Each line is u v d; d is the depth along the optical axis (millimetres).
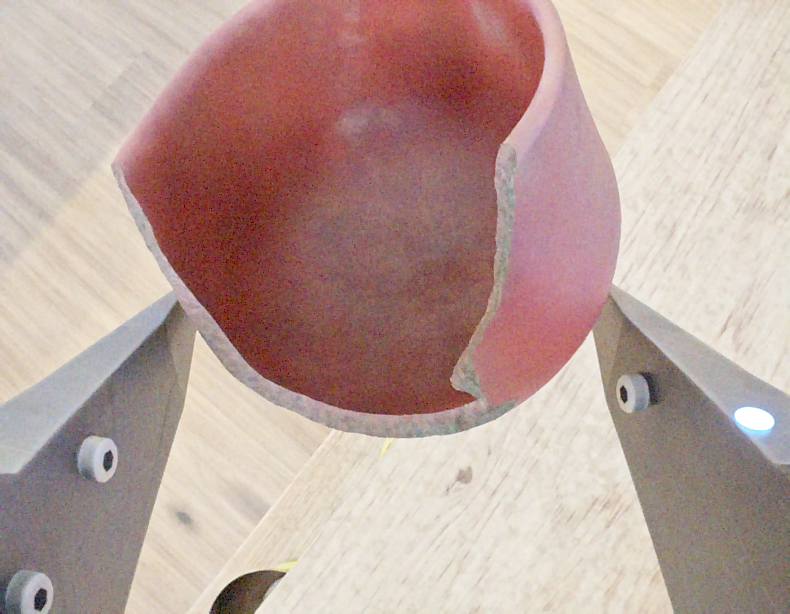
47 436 80
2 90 1176
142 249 1097
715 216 311
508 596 271
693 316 300
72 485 85
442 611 270
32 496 76
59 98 1169
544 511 280
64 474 83
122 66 1183
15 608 70
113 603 96
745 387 89
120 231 1105
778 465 73
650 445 105
